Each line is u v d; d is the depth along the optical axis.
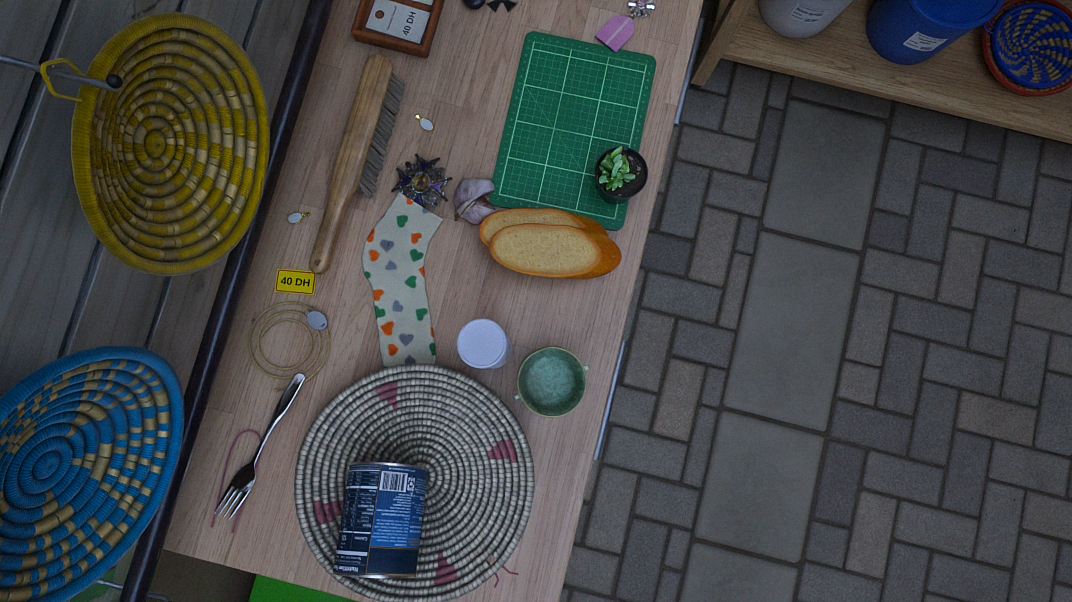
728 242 1.649
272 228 0.779
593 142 0.792
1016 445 1.598
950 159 1.680
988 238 1.661
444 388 0.722
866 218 1.661
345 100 0.799
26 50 0.414
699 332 1.621
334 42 0.807
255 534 0.737
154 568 0.635
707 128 1.689
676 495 1.575
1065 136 1.480
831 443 1.593
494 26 0.812
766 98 1.700
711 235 1.651
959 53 1.501
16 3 0.399
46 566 0.480
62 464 0.496
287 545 0.736
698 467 1.582
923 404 1.604
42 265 0.470
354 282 0.772
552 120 0.795
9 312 0.452
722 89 1.697
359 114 0.736
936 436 1.596
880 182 1.673
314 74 0.802
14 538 0.461
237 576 1.052
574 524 0.741
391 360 0.759
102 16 0.467
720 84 1.698
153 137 0.506
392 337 0.762
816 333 1.624
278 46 0.721
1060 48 1.468
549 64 0.803
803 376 1.612
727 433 1.594
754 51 1.498
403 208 0.775
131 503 0.548
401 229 0.777
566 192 0.784
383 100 0.747
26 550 0.467
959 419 1.601
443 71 0.804
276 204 0.783
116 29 0.483
